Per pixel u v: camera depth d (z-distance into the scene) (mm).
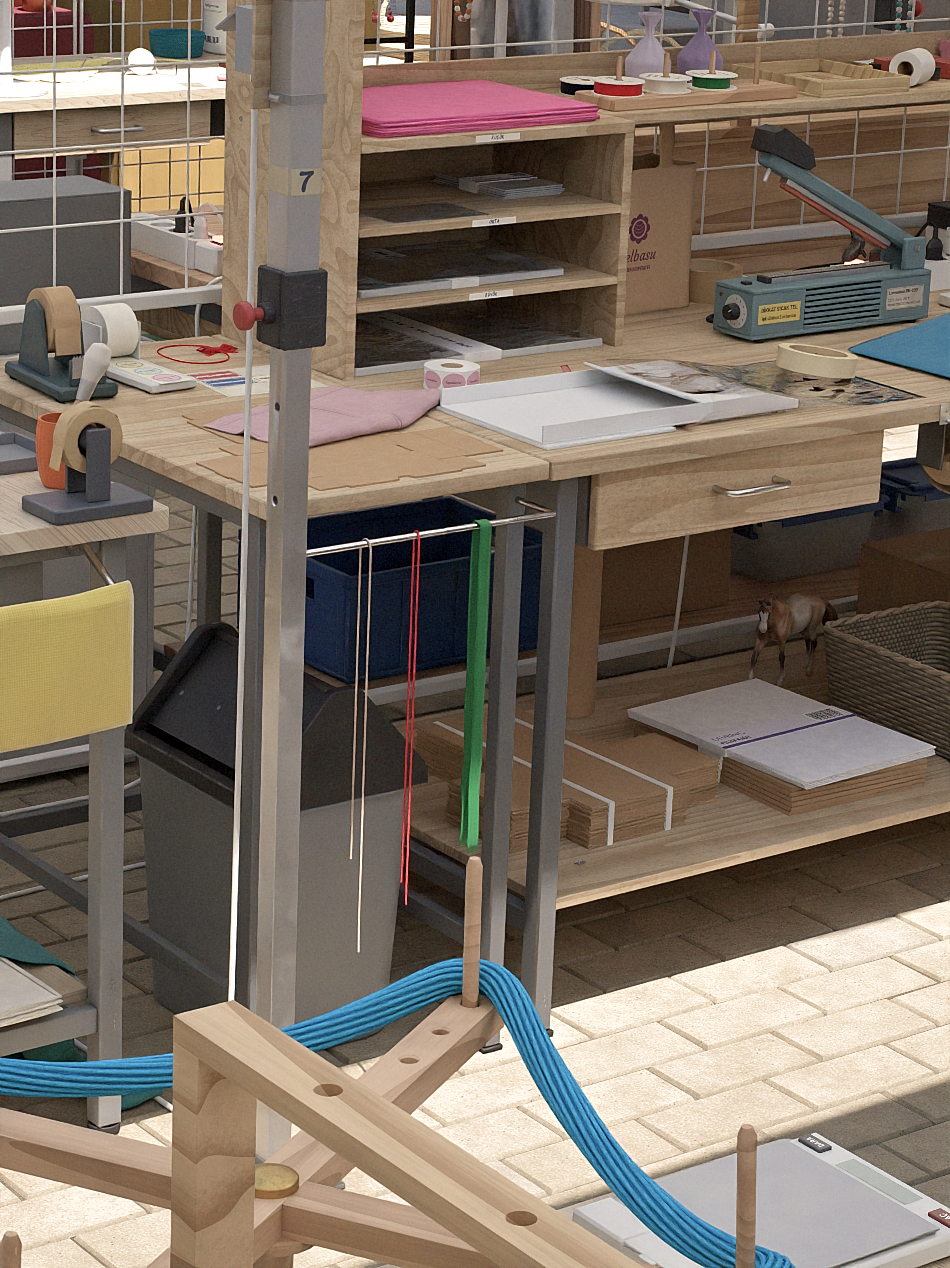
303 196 3308
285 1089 1313
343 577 4765
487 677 4850
